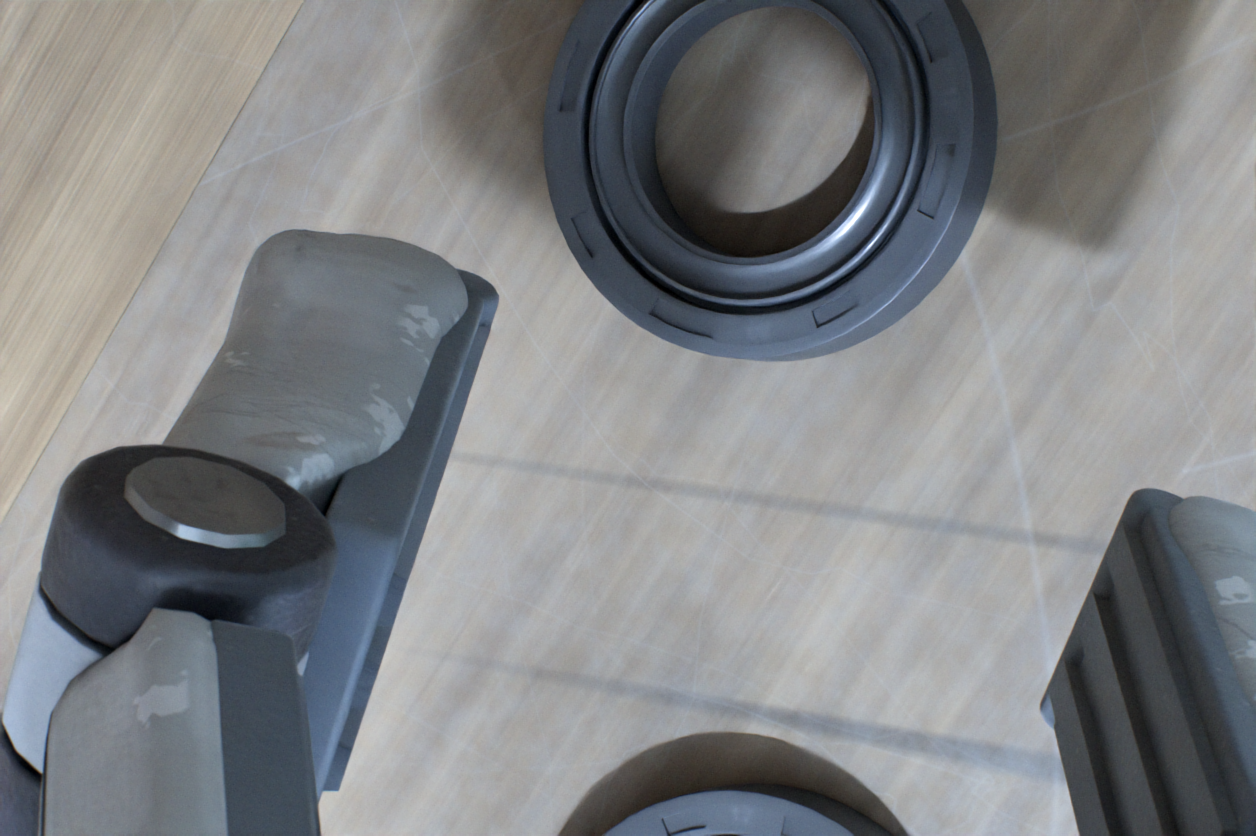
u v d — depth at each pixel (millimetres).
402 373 139
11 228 238
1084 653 157
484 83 245
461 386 146
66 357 256
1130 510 157
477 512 244
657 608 237
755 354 227
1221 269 218
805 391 232
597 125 234
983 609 225
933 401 228
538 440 242
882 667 229
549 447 242
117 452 121
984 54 225
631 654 238
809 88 233
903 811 228
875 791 229
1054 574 223
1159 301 220
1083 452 222
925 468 228
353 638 125
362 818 249
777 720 232
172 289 258
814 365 232
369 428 131
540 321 242
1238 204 218
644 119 234
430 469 136
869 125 230
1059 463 223
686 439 236
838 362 231
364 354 139
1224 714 135
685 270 231
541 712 241
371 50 250
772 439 233
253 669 110
